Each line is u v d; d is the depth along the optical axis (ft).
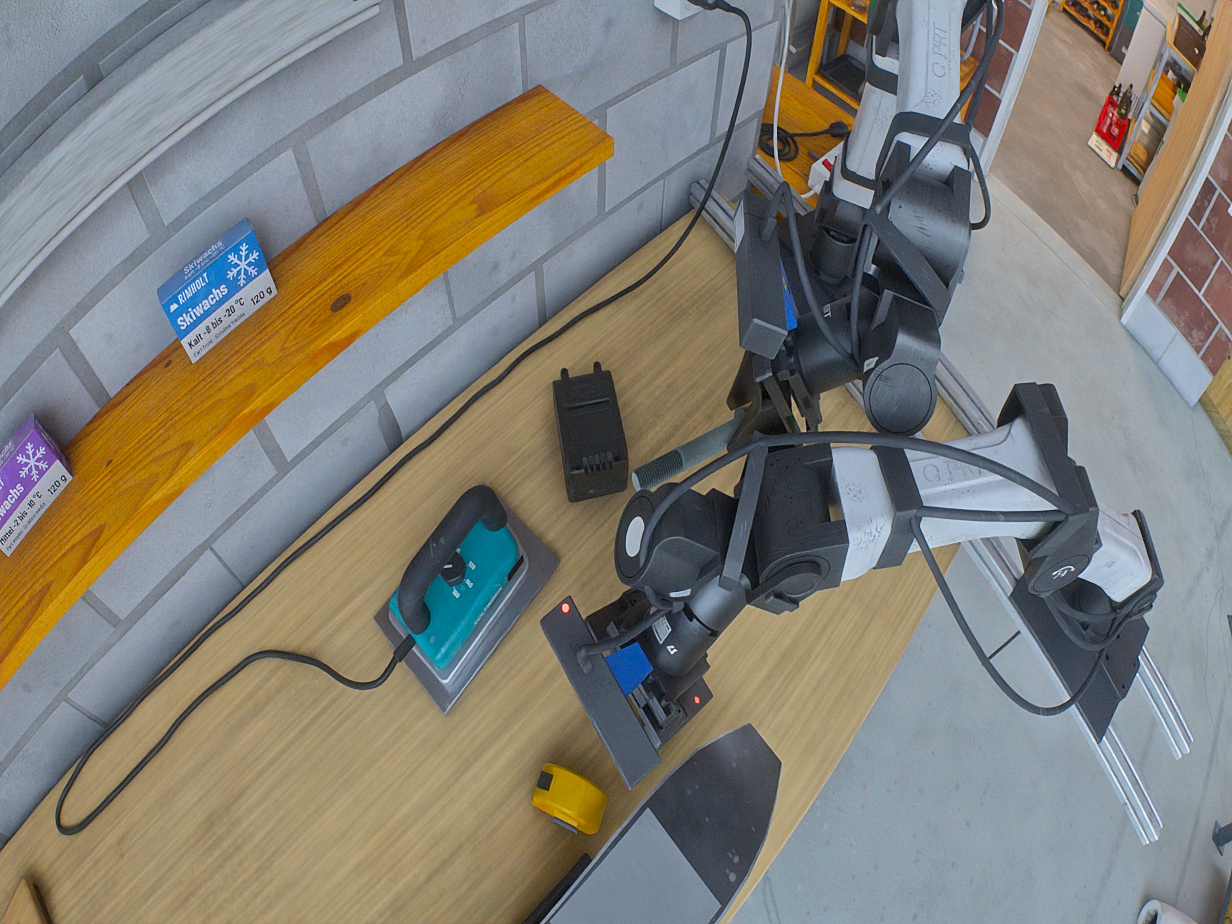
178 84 1.035
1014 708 4.690
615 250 2.995
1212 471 5.909
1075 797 4.260
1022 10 6.357
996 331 6.812
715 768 1.602
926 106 1.301
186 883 1.651
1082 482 1.111
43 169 0.863
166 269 1.398
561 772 1.706
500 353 2.767
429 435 2.494
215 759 1.861
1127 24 11.910
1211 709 4.423
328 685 2.012
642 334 2.750
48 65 0.863
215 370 1.459
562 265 2.755
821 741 1.945
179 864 1.677
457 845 1.793
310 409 2.087
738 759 1.651
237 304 1.496
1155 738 4.395
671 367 2.665
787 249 2.843
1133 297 6.816
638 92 2.469
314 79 1.458
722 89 2.884
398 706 1.990
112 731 1.851
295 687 2.002
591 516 2.332
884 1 1.557
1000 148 8.959
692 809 1.517
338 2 1.223
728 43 2.709
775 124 3.484
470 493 1.909
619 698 1.418
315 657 2.056
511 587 2.106
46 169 0.868
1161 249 6.052
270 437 2.007
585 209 2.654
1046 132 9.538
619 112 2.455
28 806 1.692
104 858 1.636
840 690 2.023
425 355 2.413
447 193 1.765
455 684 1.993
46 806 1.676
